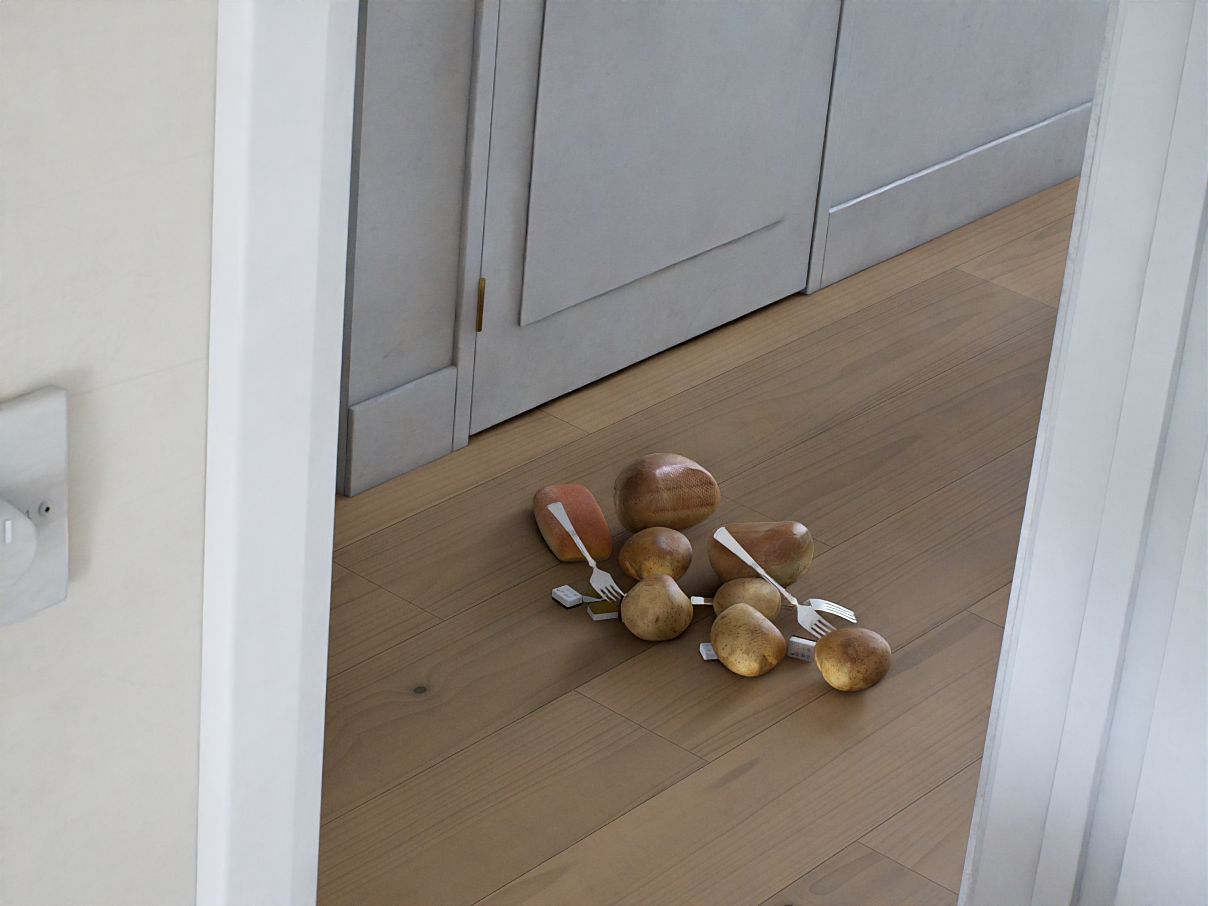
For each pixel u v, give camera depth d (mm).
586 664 3328
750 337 4112
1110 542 1932
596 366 3917
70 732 1131
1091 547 1958
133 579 1127
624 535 3593
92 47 1012
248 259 1085
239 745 1185
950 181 4441
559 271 3771
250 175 1070
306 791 1235
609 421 3854
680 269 3984
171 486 1124
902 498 3735
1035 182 4642
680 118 3851
